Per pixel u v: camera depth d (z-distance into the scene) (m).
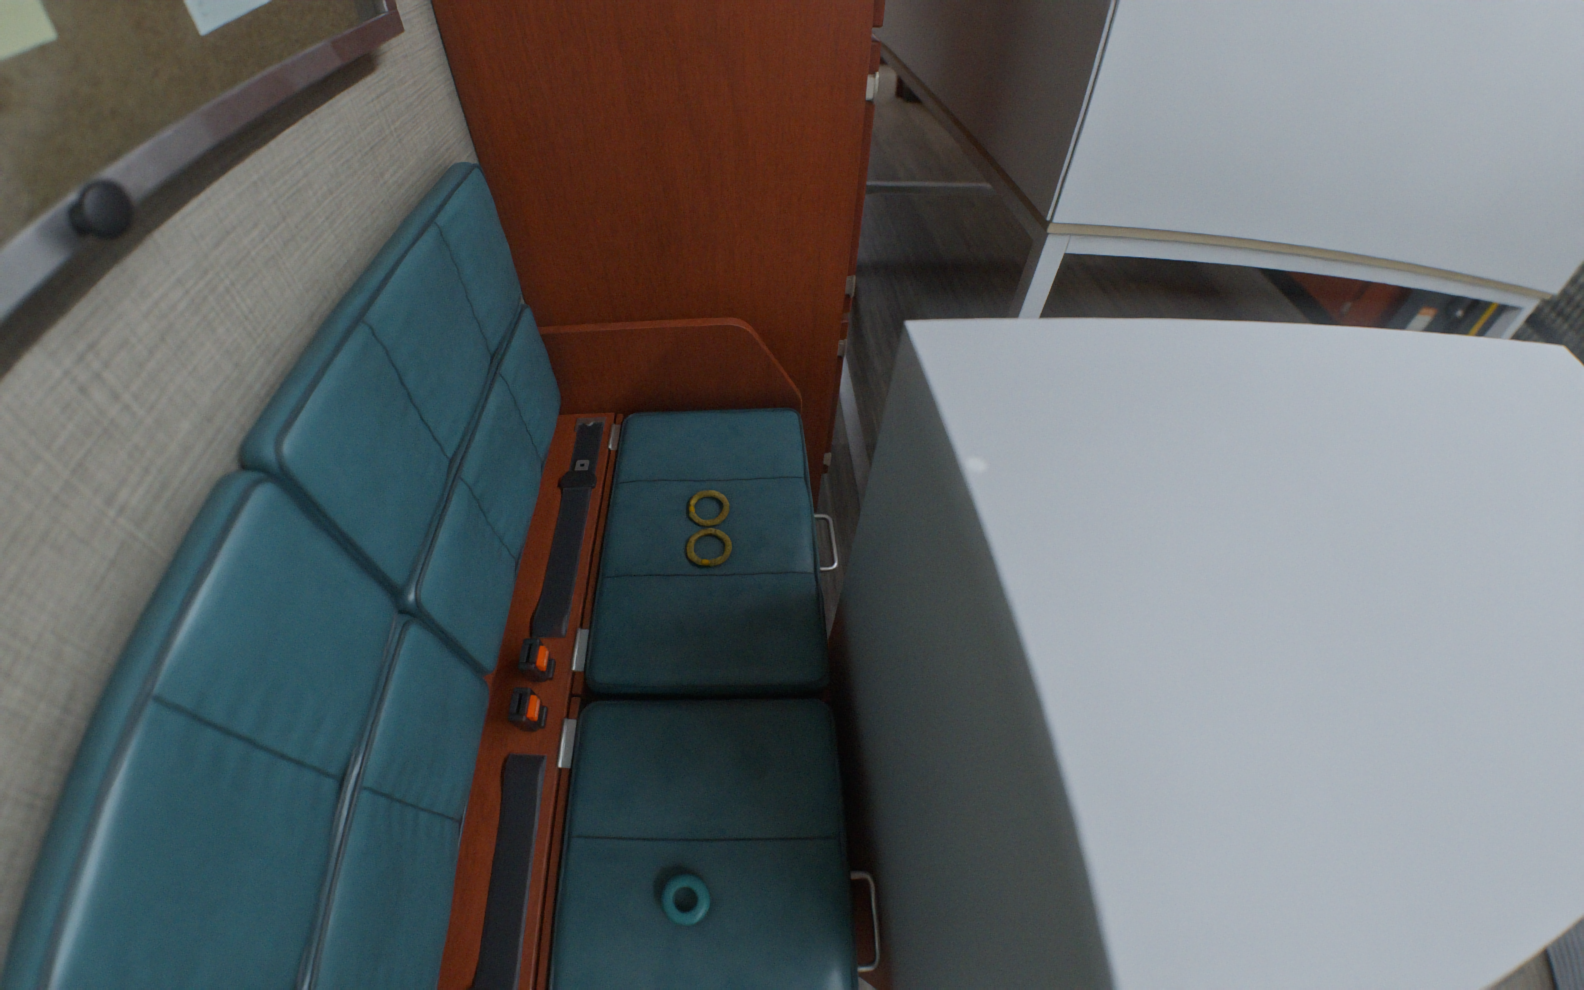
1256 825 0.207
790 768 0.630
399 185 0.570
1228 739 0.234
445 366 0.591
